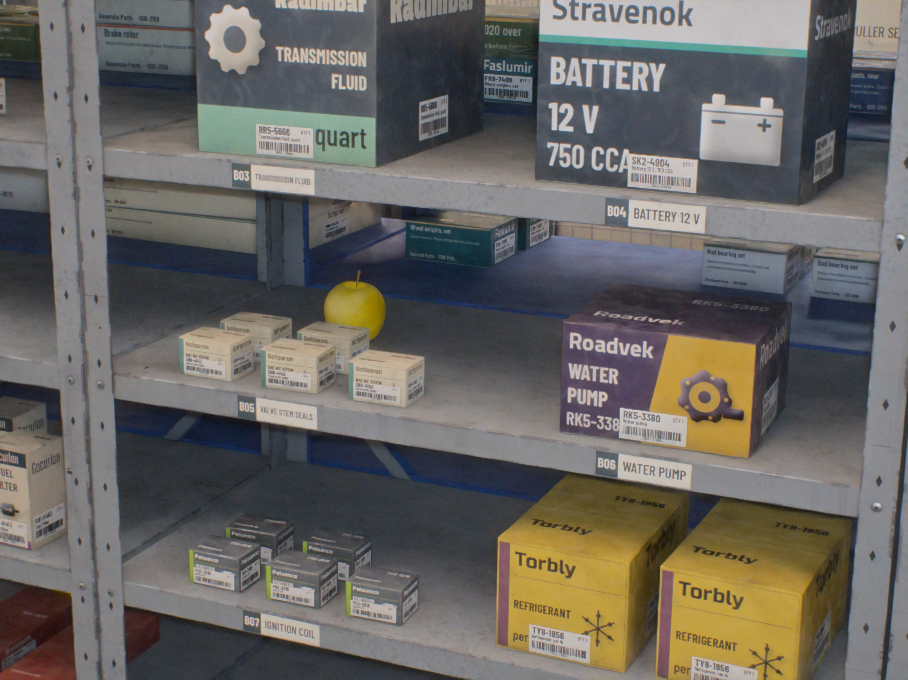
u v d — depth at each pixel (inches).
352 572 77.36
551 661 70.28
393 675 90.65
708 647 67.41
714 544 69.64
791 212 60.49
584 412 66.93
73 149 72.64
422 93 71.07
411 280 92.17
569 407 67.12
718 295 70.64
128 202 100.65
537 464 67.26
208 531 83.51
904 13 57.05
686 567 67.31
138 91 89.97
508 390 72.97
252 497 88.07
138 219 100.96
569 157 64.76
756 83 60.73
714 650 67.33
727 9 60.55
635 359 65.52
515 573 70.19
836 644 72.16
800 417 69.87
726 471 64.02
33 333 80.85
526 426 68.30
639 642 70.68
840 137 65.81
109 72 97.98
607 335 65.71
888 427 60.89
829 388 73.84
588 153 64.36
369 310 78.89
